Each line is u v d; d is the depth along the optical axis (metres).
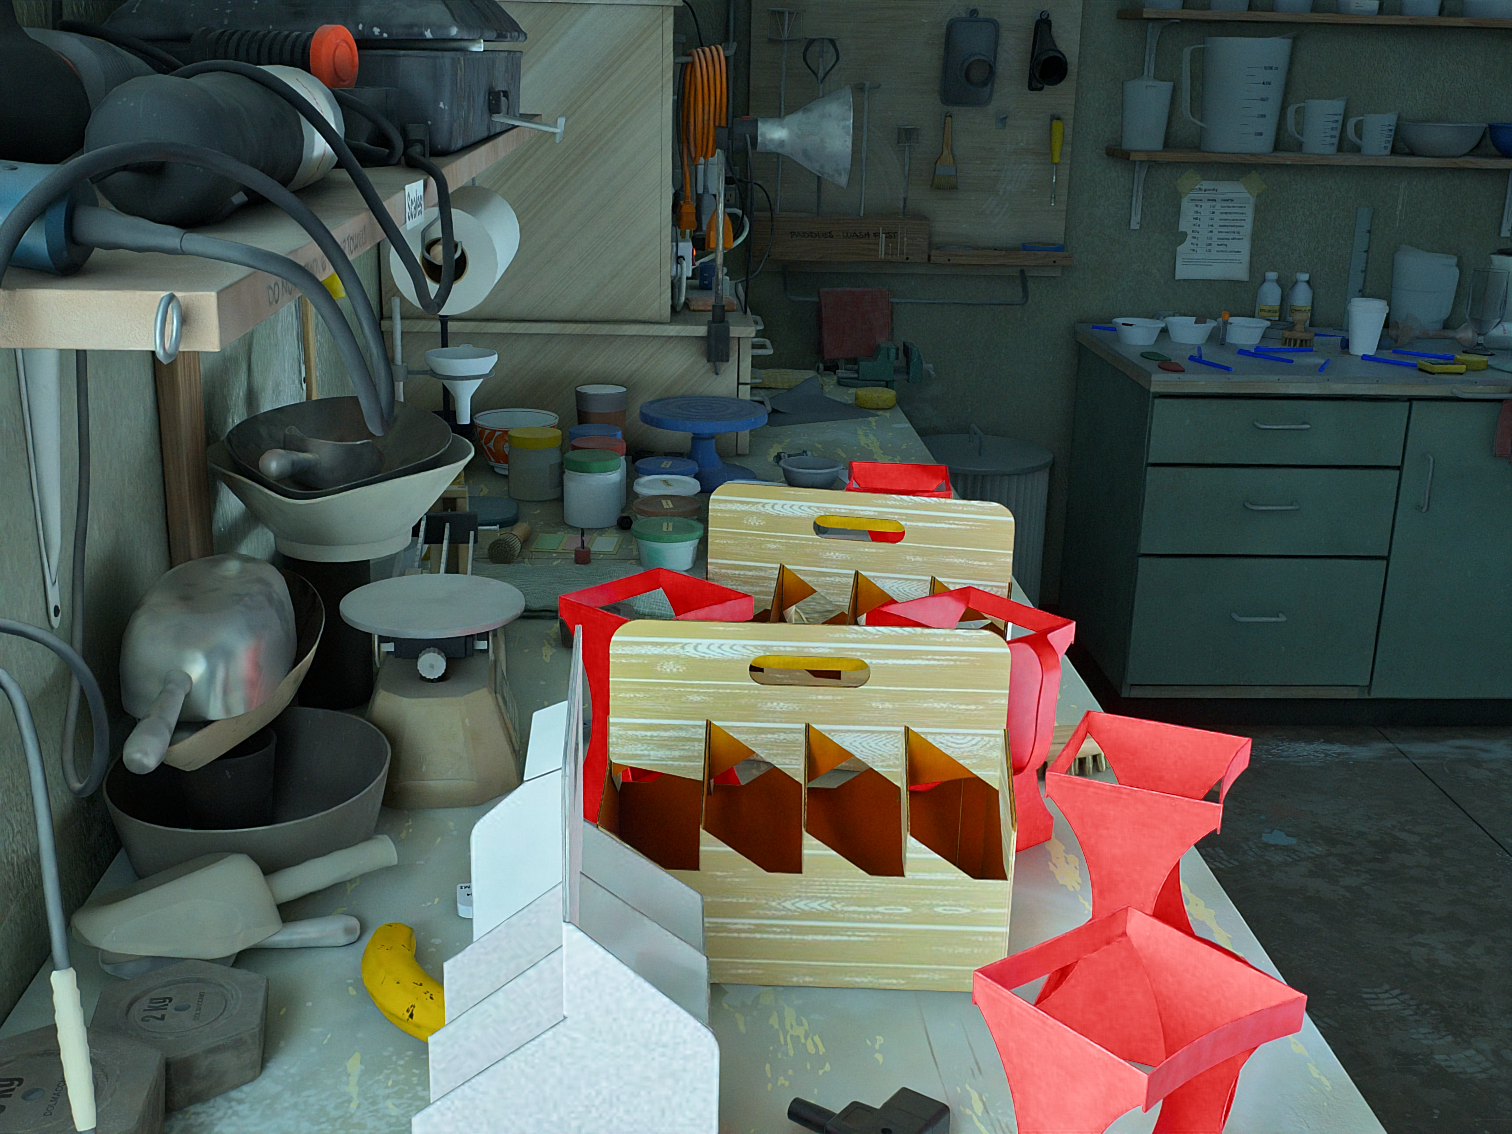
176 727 1.154
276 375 1.762
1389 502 3.750
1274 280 4.183
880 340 4.149
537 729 0.810
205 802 1.236
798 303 4.223
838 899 1.068
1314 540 3.768
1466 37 4.115
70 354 1.142
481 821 0.914
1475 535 3.785
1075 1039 0.721
